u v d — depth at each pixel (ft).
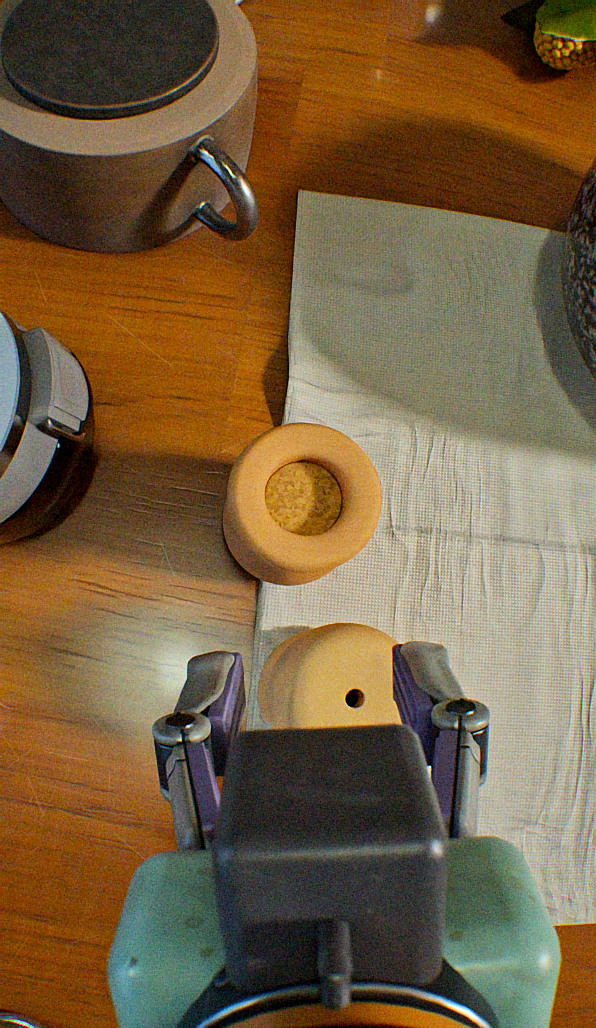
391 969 0.239
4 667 0.859
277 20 1.132
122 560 0.903
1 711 0.847
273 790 0.261
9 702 0.851
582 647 0.934
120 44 0.815
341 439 0.755
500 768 0.888
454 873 0.305
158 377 0.961
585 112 1.155
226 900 0.236
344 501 0.762
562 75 1.171
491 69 1.154
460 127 1.112
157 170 0.848
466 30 1.172
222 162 0.832
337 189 1.057
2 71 0.817
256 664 0.888
